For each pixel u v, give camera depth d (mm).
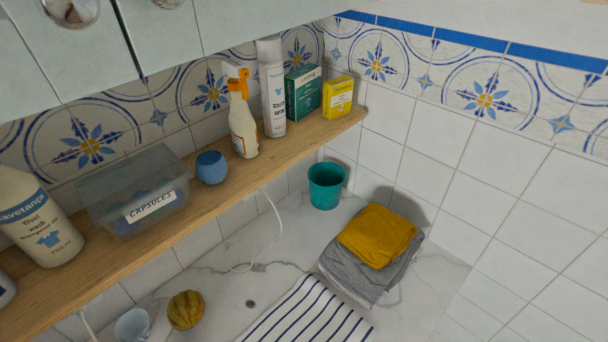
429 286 853
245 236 1004
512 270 805
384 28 739
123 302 803
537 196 670
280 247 968
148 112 617
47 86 211
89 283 484
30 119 483
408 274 883
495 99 637
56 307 456
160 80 605
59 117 510
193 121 705
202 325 791
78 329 739
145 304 838
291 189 1149
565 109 560
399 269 780
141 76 575
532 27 544
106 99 549
